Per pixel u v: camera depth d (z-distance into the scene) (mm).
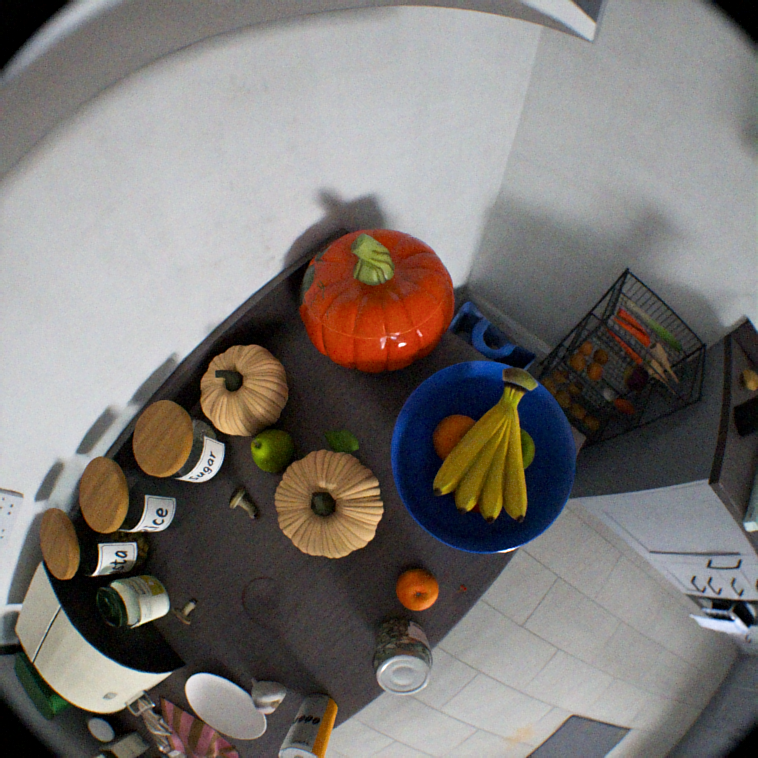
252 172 305
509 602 1089
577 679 865
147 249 259
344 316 387
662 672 747
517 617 1056
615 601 1034
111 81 70
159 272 293
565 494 358
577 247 932
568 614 1038
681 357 852
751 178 244
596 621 1002
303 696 302
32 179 84
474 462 358
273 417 430
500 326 1593
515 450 354
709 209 436
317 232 485
